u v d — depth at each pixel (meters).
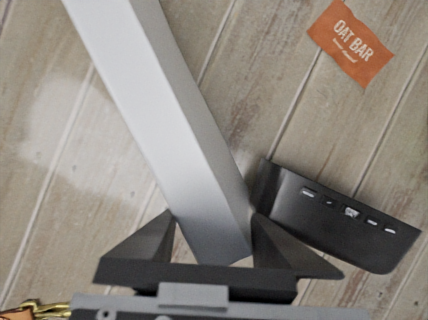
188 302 0.092
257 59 0.319
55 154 0.324
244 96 0.323
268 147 0.330
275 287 0.098
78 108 0.320
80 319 0.091
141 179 0.330
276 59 0.319
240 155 0.330
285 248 0.130
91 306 0.094
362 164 0.335
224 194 0.182
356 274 0.349
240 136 0.328
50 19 0.309
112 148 0.325
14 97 0.317
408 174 0.337
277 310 0.097
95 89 0.318
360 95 0.326
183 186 0.178
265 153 0.330
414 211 0.343
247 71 0.320
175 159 0.176
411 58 0.323
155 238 0.131
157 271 0.099
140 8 0.186
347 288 0.351
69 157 0.325
